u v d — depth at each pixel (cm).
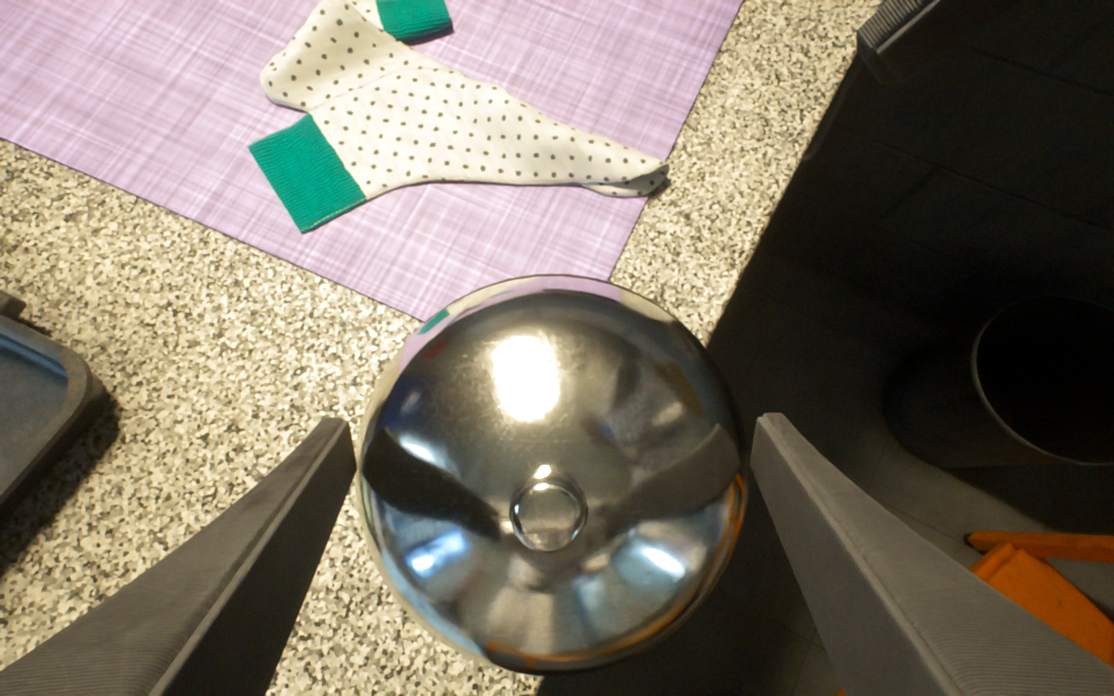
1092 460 97.9
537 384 10.3
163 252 37.9
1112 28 75.0
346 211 38.4
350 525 33.6
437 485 10.3
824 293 139.2
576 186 39.2
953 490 127.6
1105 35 75.8
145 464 34.4
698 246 38.3
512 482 9.8
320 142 39.3
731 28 42.8
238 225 38.2
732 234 38.6
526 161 38.6
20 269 37.5
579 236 38.3
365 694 31.4
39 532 33.5
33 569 33.0
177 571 7.6
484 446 10.0
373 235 38.1
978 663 6.4
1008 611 7.0
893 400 127.2
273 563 8.3
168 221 38.4
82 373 32.7
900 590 7.3
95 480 34.2
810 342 136.0
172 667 6.4
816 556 9.0
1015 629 6.8
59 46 41.4
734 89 41.5
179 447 34.7
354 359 36.1
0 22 41.8
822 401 132.4
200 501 33.9
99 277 37.4
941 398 110.5
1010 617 6.9
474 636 10.8
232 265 37.7
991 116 90.2
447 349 11.1
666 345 11.4
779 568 123.0
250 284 37.4
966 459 116.5
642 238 38.5
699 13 42.9
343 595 32.6
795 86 41.6
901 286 134.3
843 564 8.2
